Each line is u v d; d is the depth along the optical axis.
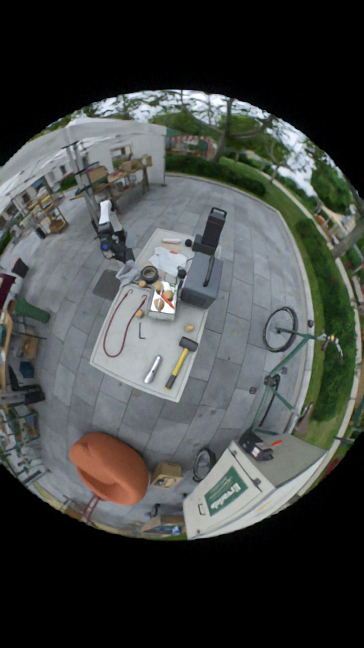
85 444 0.695
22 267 1.546
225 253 1.837
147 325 0.742
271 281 1.737
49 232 2.162
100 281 1.633
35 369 1.199
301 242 2.166
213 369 1.354
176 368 0.652
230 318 1.530
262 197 2.905
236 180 2.799
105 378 1.286
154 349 0.705
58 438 0.866
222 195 2.656
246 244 1.953
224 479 0.340
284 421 1.046
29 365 1.158
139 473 0.584
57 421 0.990
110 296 1.572
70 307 1.517
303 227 1.999
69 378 1.240
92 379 1.269
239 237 2.000
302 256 1.932
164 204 2.258
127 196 2.454
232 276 1.712
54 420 0.983
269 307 1.595
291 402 1.145
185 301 0.761
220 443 1.045
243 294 1.634
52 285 1.623
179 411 1.207
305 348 1.406
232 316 1.538
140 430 1.113
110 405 1.191
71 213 2.378
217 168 2.581
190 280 0.616
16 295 1.567
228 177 2.818
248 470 0.281
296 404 1.090
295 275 1.850
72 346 1.368
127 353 0.693
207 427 1.137
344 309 0.844
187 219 2.075
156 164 1.971
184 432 1.119
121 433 1.078
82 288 1.604
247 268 1.775
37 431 0.780
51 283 1.635
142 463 0.768
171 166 3.026
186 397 1.260
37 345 1.298
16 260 1.291
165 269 0.838
